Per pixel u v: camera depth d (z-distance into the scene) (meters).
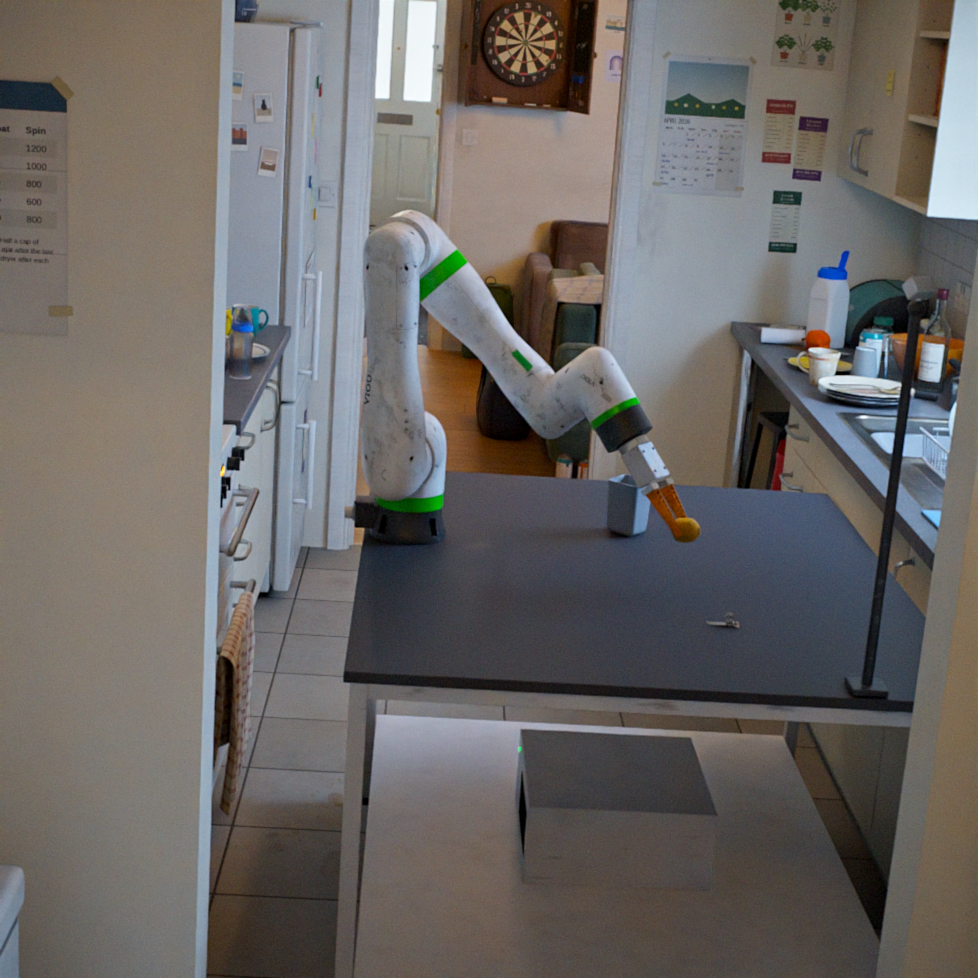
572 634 3.095
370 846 3.600
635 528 3.694
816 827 3.831
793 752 4.298
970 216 4.804
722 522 3.863
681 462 6.245
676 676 2.932
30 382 2.144
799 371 5.280
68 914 2.332
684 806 3.498
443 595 3.252
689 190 5.993
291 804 4.276
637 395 6.178
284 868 3.960
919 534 3.627
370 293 3.271
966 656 2.264
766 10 5.846
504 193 9.872
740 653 3.061
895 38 5.267
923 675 2.372
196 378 2.147
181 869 2.319
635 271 6.064
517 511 3.834
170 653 2.240
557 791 3.525
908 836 2.396
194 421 2.161
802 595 3.401
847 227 6.040
